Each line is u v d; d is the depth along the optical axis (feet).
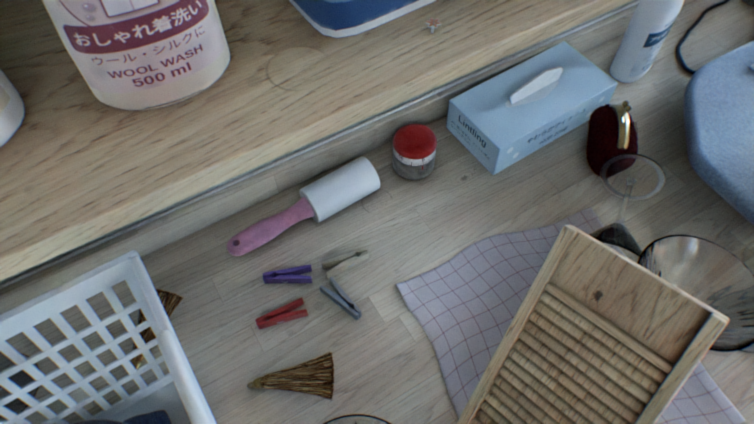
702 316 1.436
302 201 2.445
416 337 2.231
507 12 1.343
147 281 1.580
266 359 2.189
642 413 1.524
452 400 2.090
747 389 2.105
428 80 1.248
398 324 2.262
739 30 3.221
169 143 1.129
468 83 2.779
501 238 2.469
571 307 1.635
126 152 1.117
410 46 1.280
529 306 1.720
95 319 1.705
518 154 2.653
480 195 2.605
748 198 2.252
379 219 2.539
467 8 1.352
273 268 2.408
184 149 1.120
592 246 1.608
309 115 1.166
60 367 1.756
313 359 2.110
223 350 2.211
